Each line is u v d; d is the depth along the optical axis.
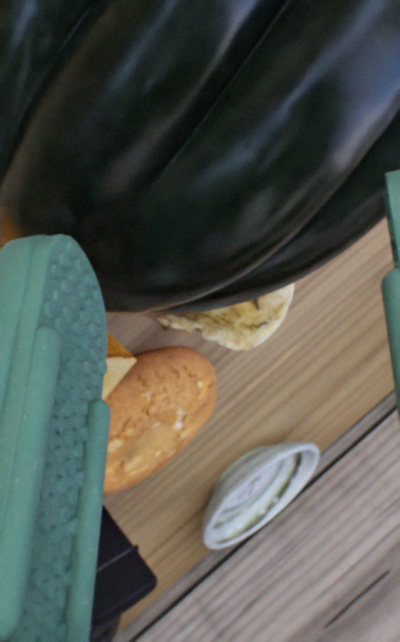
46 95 0.159
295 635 0.619
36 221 0.171
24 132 0.164
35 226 0.172
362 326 0.531
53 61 0.161
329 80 0.152
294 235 0.173
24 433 0.125
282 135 0.154
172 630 0.644
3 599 0.110
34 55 0.160
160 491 0.510
